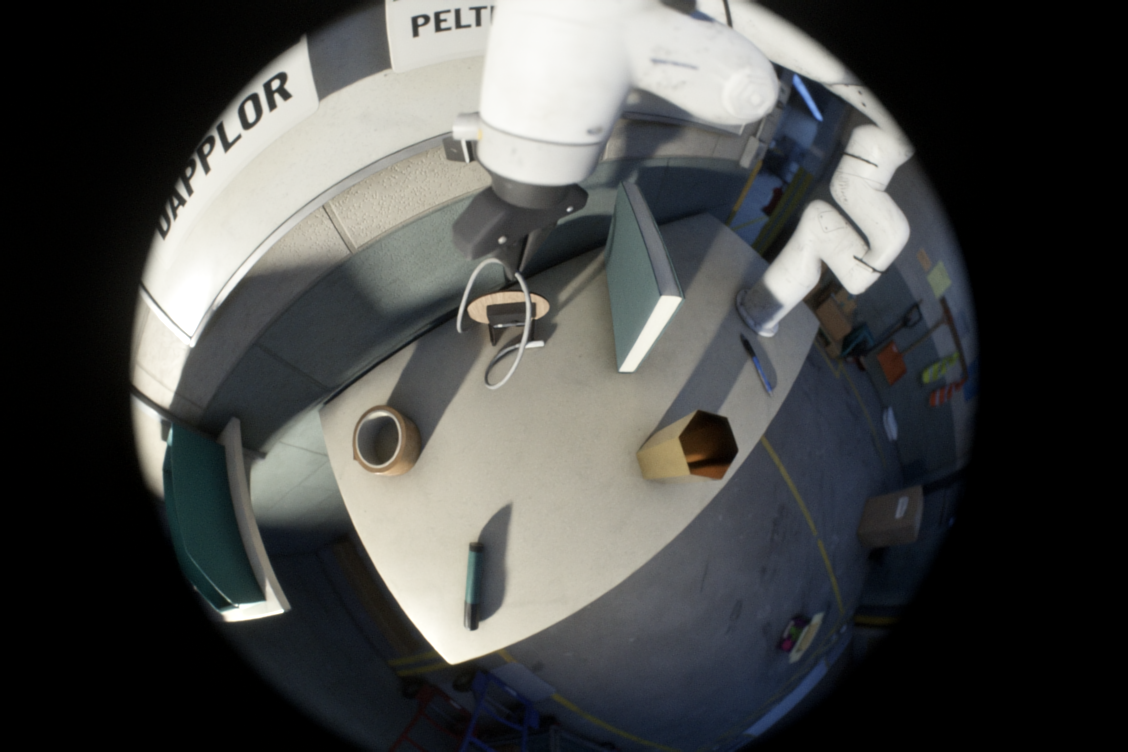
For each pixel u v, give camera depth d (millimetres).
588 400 382
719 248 556
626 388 391
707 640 818
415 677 650
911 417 940
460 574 275
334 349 315
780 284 349
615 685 719
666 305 248
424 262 322
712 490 328
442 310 422
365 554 1004
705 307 465
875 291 1182
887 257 115
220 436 169
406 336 410
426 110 139
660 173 421
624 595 1006
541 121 78
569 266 490
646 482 335
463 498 320
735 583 978
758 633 762
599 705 633
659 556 1092
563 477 337
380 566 264
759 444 1333
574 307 448
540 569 285
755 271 534
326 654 365
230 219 66
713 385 397
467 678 665
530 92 63
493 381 390
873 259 144
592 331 430
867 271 164
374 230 232
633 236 298
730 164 488
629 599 994
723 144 399
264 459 295
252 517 148
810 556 959
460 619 243
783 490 1199
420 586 260
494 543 297
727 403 385
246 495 157
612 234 411
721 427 250
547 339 421
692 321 448
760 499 1189
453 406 372
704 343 430
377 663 600
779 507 1154
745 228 2356
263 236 115
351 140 118
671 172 431
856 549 851
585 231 472
